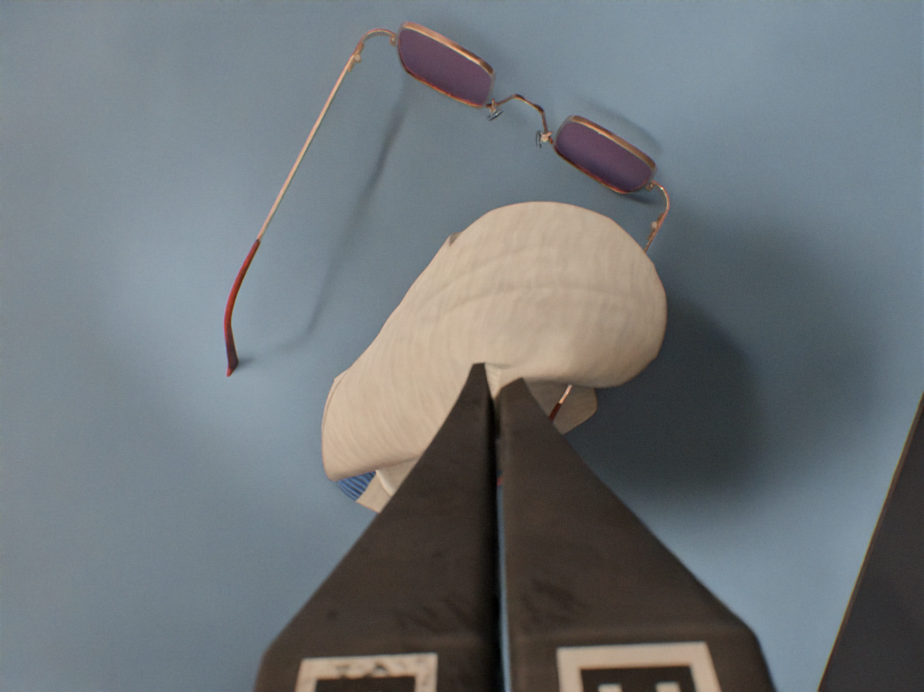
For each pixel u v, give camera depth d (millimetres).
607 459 256
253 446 257
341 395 189
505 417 115
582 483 97
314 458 258
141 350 252
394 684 74
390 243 244
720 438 254
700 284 245
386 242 244
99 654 272
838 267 243
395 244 244
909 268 243
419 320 166
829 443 253
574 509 93
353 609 84
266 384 253
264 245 245
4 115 239
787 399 251
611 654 73
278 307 249
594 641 75
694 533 260
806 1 229
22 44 236
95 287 249
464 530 93
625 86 234
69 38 235
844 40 231
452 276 168
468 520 94
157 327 251
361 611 83
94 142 240
